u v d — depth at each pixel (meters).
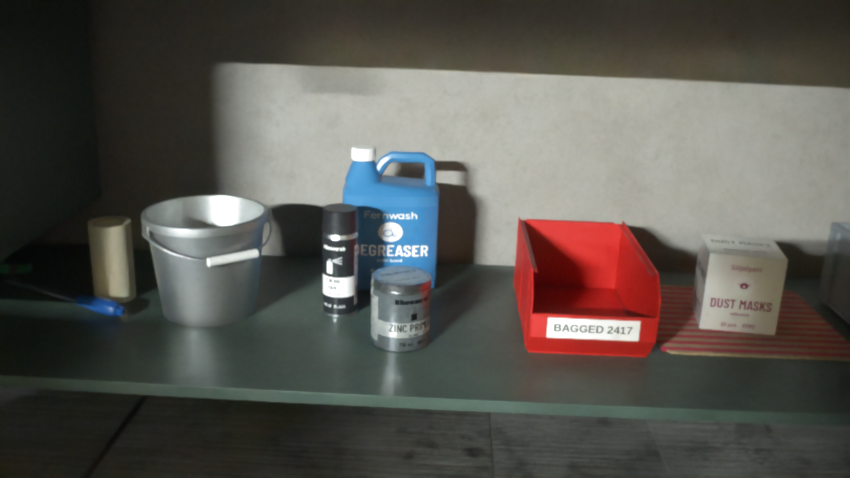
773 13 1.684
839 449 1.494
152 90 1.776
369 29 1.723
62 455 1.395
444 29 1.718
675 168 1.788
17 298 1.554
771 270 1.467
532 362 1.374
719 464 1.439
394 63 1.742
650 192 1.806
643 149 1.778
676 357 1.408
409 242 1.617
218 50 1.746
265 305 1.567
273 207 1.845
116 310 1.472
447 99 1.761
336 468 1.392
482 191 1.818
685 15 1.692
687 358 1.406
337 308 1.520
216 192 1.839
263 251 1.877
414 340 1.391
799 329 1.529
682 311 1.596
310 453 1.433
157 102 1.783
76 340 1.391
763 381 1.332
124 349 1.366
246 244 1.446
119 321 1.472
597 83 1.740
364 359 1.364
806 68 1.715
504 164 1.799
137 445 1.435
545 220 1.662
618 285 1.665
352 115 1.778
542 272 1.691
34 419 1.501
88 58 1.674
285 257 1.831
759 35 1.698
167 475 1.353
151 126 1.800
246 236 1.439
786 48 1.704
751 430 1.552
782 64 1.714
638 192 1.807
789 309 1.623
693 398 1.270
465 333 1.476
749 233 1.826
